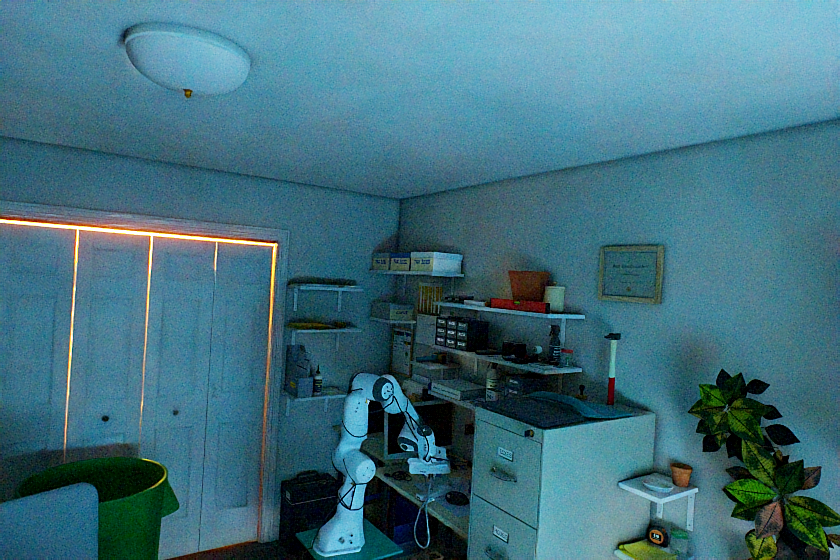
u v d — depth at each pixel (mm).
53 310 2910
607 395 2454
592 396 2522
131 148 2844
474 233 3317
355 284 3889
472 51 1414
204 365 3350
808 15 1140
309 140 2455
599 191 2548
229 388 3445
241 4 1236
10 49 1583
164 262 3205
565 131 2082
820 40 1245
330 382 3802
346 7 1222
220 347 3401
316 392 3512
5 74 1803
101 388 3043
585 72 1508
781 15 1147
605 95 1675
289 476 3653
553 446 1884
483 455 2117
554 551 1903
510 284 3026
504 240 3086
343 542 2157
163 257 3200
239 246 3448
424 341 3706
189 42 1369
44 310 2883
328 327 3660
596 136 2125
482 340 3012
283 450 3623
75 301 2959
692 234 2157
